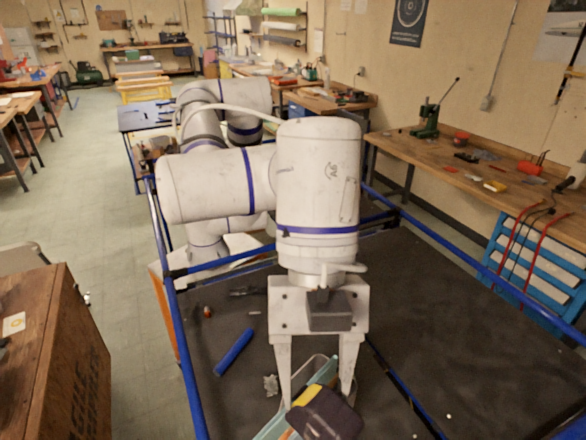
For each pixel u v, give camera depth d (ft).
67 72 28.329
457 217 9.796
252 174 1.499
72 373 4.063
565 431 2.350
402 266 4.238
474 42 8.104
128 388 5.987
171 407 5.690
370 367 3.072
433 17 8.980
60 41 27.784
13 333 3.816
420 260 4.330
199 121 2.093
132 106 13.578
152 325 7.169
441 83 9.236
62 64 28.691
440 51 9.028
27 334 3.802
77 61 29.018
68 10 27.159
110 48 28.046
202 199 1.468
